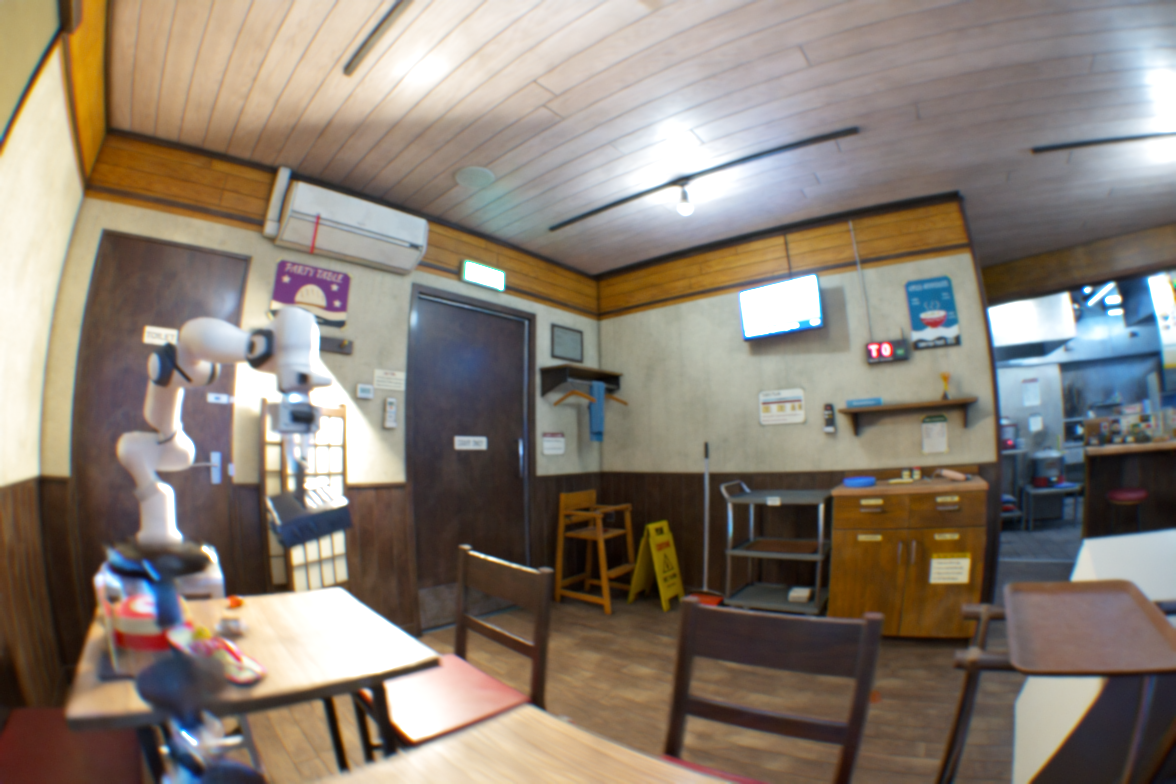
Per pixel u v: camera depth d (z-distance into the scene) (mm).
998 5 804
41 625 773
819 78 1432
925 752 971
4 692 404
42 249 839
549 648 2296
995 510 1881
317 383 795
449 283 2764
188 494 1522
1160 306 1989
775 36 1254
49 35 402
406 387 2482
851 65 1320
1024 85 1100
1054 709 569
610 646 2320
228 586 1593
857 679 620
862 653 631
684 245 3202
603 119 1828
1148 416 1671
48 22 371
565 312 3560
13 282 665
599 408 3371
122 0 650
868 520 2012
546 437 3285
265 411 1826
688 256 3334
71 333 1133
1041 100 1134
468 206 2580
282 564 1796
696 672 1937
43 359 1010
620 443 3617
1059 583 558
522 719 580
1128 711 363
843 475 2521
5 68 300
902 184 2095
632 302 3660
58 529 1013
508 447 3099
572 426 3509
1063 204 1824
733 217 2738
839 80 1419
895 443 2331
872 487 2075
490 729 546
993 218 2231
